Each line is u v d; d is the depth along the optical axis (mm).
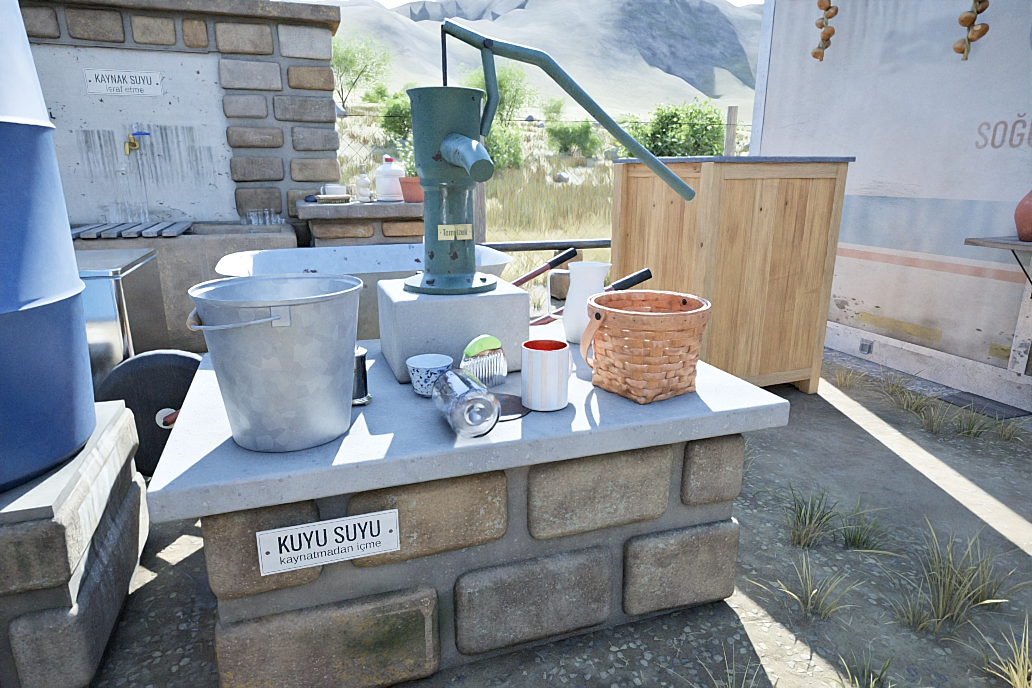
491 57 1288
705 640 1234
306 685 1052
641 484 1175
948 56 2563
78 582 1093
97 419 1354
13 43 1025
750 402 1189
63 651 1049
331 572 1043
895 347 2887
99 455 1241
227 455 972
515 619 1158
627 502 1175
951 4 2538
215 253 3071
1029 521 1653
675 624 1276
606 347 1197
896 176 2821
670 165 2368
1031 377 2370
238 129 3512
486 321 1310
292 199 3684
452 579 1121
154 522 875
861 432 2202
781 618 1294
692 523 1270
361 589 1069
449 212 1300
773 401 1194
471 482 1070
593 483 1141
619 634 1249
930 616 1303
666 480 1195
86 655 1074
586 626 1221
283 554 944
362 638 1065
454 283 1309
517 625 1163
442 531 1070
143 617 1301
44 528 1003
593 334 1181
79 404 1174
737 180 2185
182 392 1815
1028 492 1800
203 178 3551
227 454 975
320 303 925
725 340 2339
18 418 1043
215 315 906
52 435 1107
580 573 1180
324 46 3547
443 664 1160
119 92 3330
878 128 2884
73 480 1112
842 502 1742
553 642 1227
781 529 1611
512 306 1320
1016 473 1911
